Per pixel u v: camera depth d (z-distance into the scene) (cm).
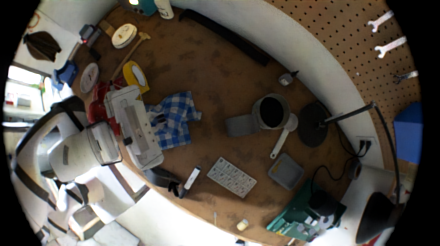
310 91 41.4
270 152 40.6
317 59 27.6
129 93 25.6
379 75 10.4
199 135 40.8
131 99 25.9
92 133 17.9
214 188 40.2
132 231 125.1
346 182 39.9
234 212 39.8
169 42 41.9
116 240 90.0
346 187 39.8
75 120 18.5
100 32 41.5
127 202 43.1
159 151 29.8
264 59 41.1
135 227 125.5
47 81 134.1
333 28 14.4
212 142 40.7
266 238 39.2
